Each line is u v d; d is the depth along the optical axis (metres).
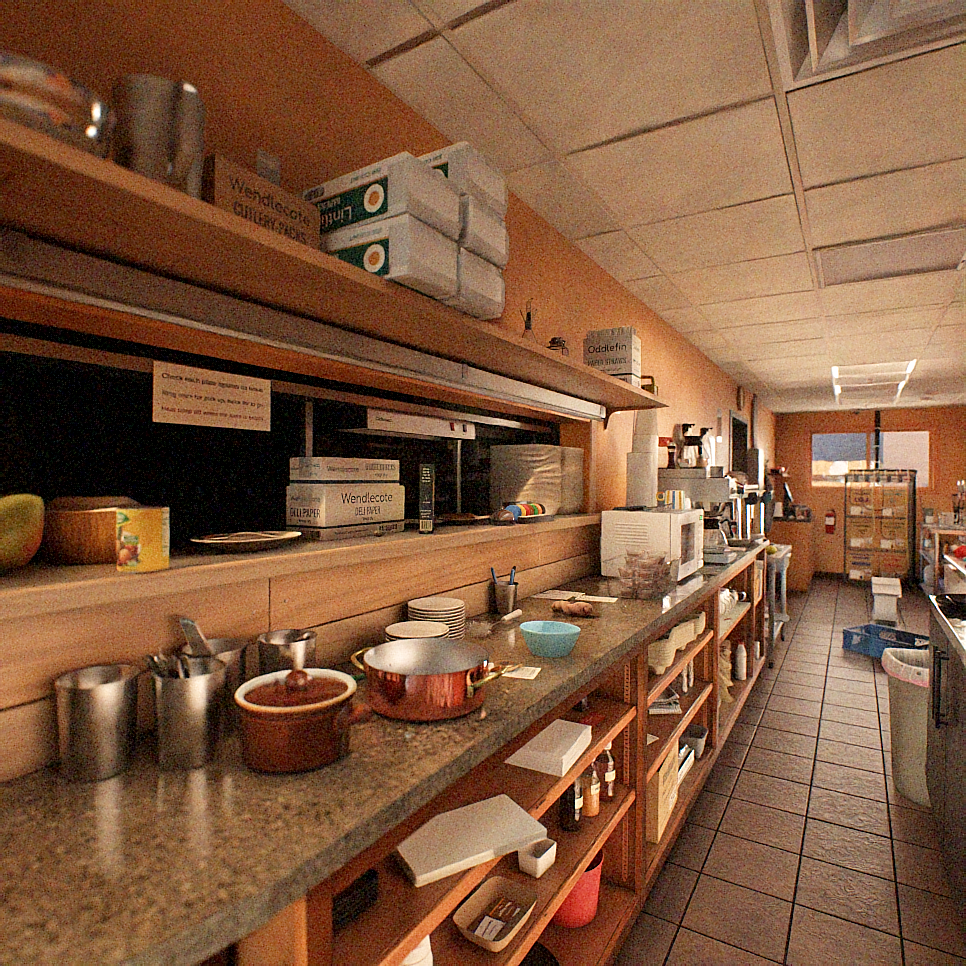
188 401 1.240
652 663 2.139
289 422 4.960
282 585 1.232
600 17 1.264
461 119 1.634
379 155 1.485
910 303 3.289
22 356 1.018
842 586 8.018
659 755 2.066
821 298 3.237
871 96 1.512
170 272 0.973
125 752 0.859
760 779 2.838
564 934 1.652
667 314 3.567
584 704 1.780
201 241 0.844
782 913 1.950
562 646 1.417
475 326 1.332
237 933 0.595
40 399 3.427
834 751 3.130
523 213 2.131
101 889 0.612
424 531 1.631
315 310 1.195
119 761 0.851
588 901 1.681
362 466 1.564
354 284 1.032
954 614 2.171
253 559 1.116
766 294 3.164
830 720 3.538
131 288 0.923
